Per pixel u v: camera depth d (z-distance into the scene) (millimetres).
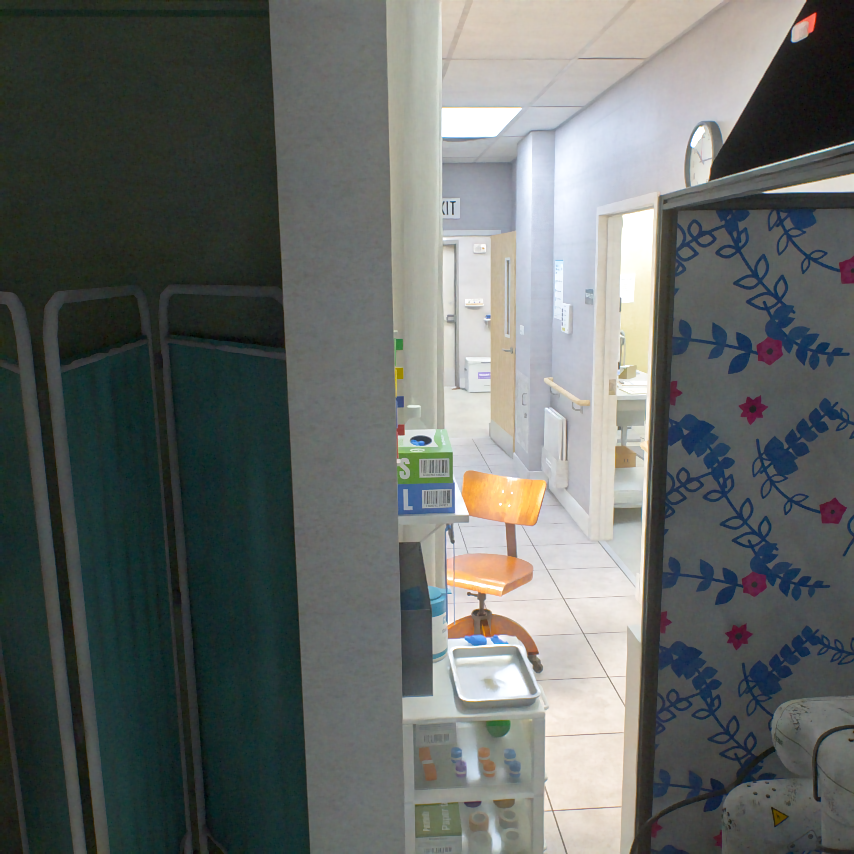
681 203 984
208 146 1963
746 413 1131
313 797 1221
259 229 2008
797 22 2547
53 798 1686
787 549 1171
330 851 1240
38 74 1908
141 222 1986
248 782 1940
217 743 2064
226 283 2027
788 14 2668
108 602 1610
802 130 2474
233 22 1915
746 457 1143
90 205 1971
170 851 2033
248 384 1675
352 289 1082
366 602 1167
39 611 1533
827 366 1121
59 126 1933
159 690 1965
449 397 11142
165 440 2092
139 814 1794
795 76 2537
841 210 1081
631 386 5826
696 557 1170
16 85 1910
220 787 2088
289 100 1032
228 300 2036
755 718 1222
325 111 1037
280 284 2037
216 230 2002
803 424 1136
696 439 1136
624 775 2257
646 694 1188
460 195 7999
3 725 2211
